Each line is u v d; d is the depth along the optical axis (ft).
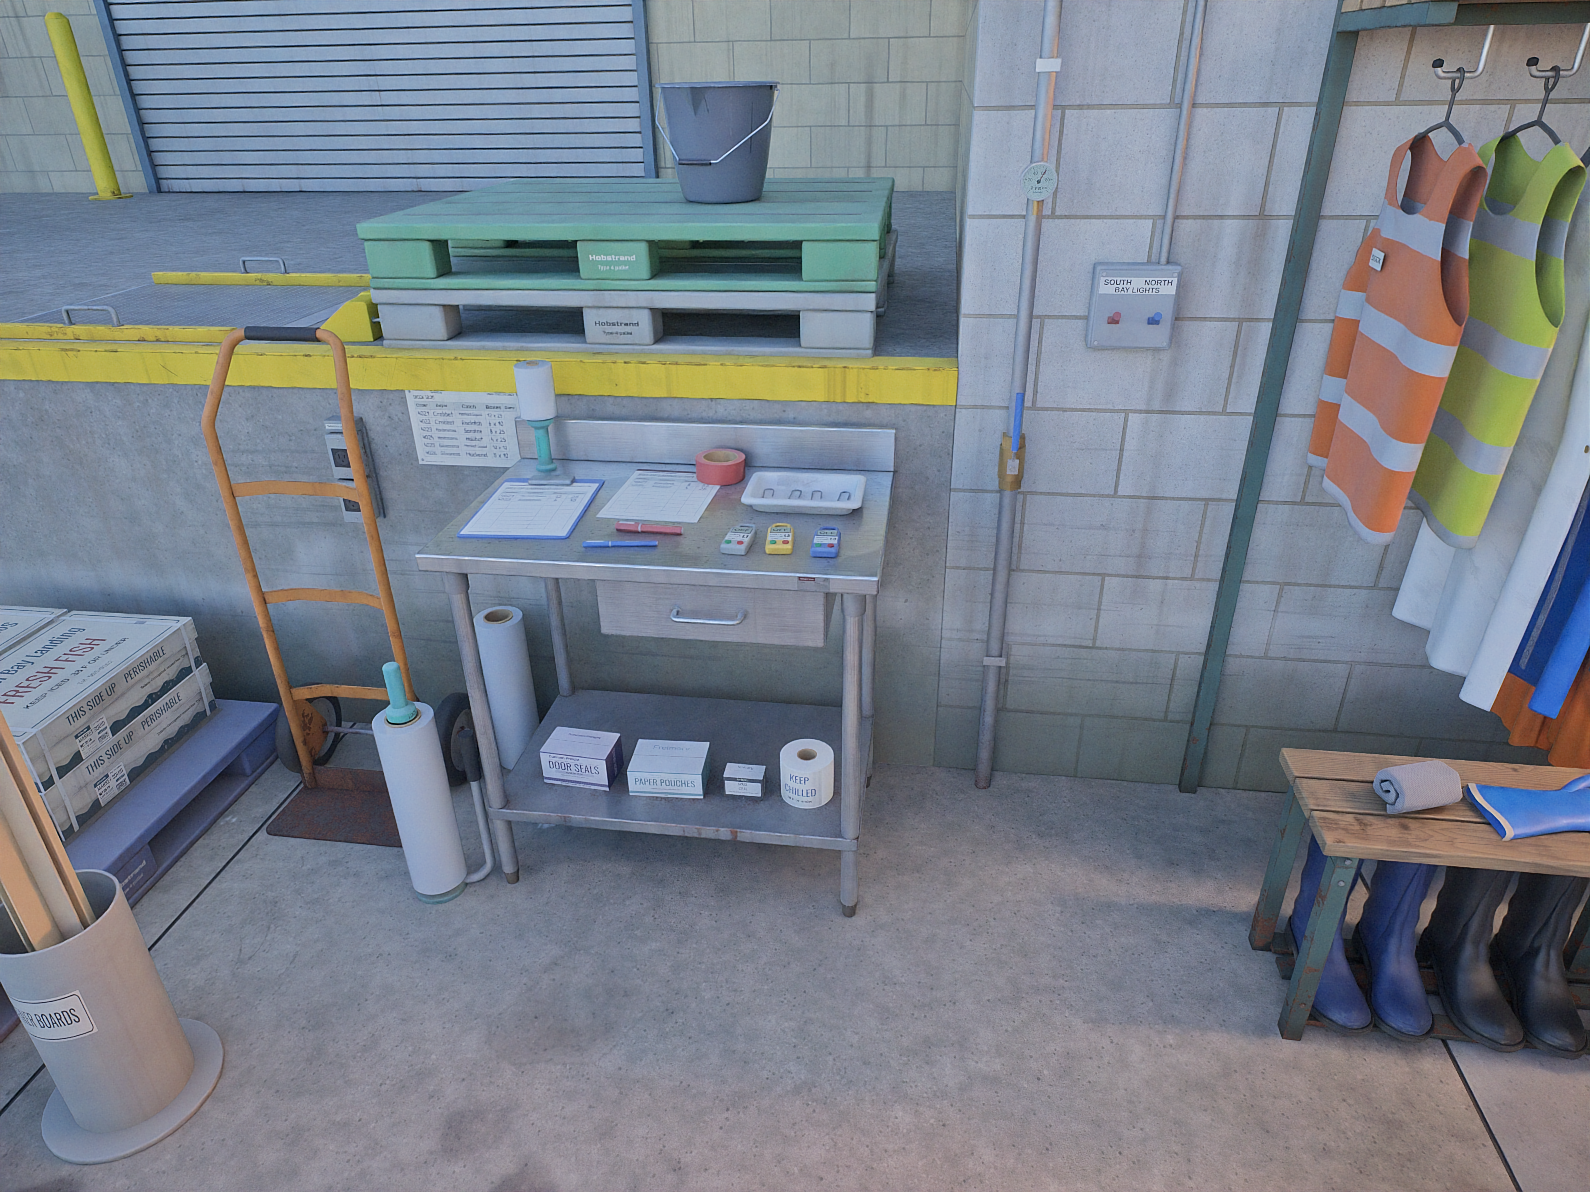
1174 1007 6.662
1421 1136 5.839
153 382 8.323
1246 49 6.163
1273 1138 5.843
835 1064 6.325
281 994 6.879
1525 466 6.023
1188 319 6.931
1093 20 6.209
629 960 7.091
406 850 7.391
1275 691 8.144
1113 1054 6.355
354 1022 6.666
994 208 6.786
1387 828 5.751
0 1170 5.800
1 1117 6.097
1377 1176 5.635
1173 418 7.257
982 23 6.303
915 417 7.533
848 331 7.527
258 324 8.901
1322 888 5.921
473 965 7.075
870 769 8.648
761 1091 6.166
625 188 9.551
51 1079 6.323
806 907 7.510
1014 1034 6.498
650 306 7.644
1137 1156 5.761
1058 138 6.536
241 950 7.232
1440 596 7.105
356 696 8.445
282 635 9.381
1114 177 6.593
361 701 9.611
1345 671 7.972
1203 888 7.614
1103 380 7.205
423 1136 5.942
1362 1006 6.351
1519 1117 5.933
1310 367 6.959
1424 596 7.187
